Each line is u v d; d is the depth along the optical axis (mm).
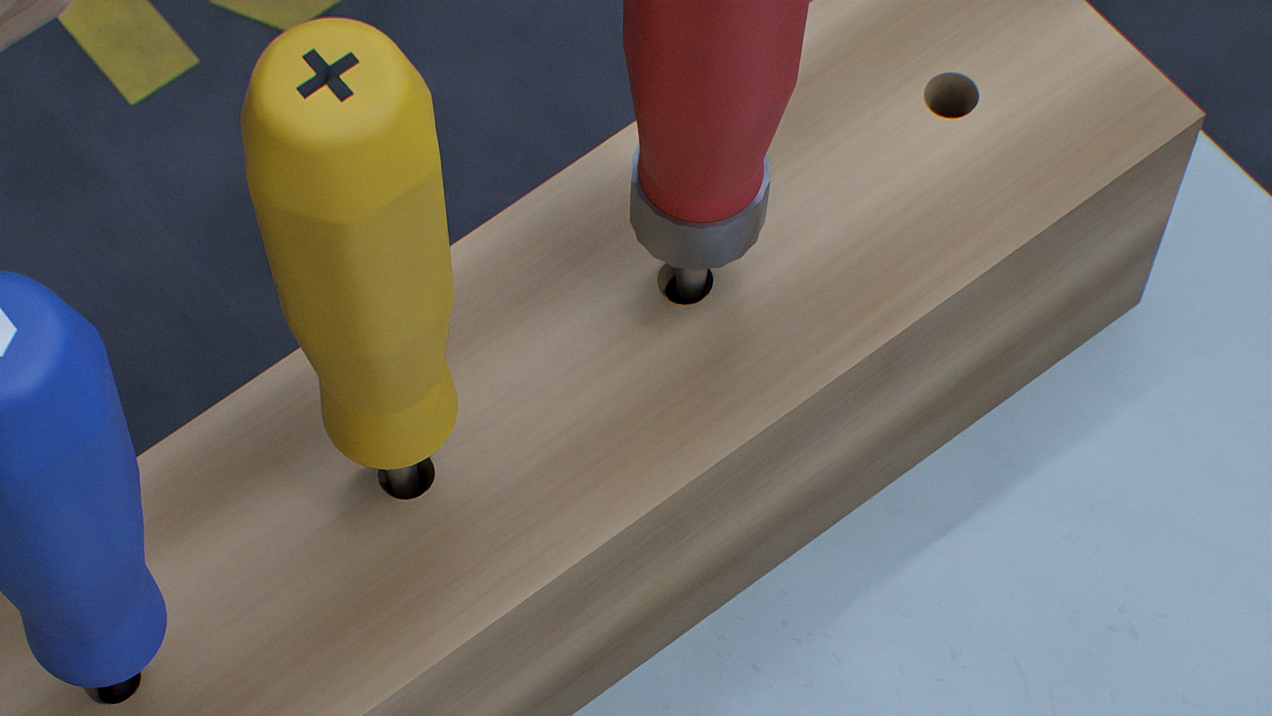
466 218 1551
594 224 525
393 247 407
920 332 520
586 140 1568
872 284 517
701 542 531
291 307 427
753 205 480
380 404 455
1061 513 574
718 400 508
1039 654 562
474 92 1584
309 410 511
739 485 520
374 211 396
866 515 576
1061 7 540
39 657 460
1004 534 573
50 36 1611
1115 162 525
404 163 394
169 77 1596
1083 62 535
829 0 543
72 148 1580
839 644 564
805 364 511
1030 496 576
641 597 533
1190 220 601
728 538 539
